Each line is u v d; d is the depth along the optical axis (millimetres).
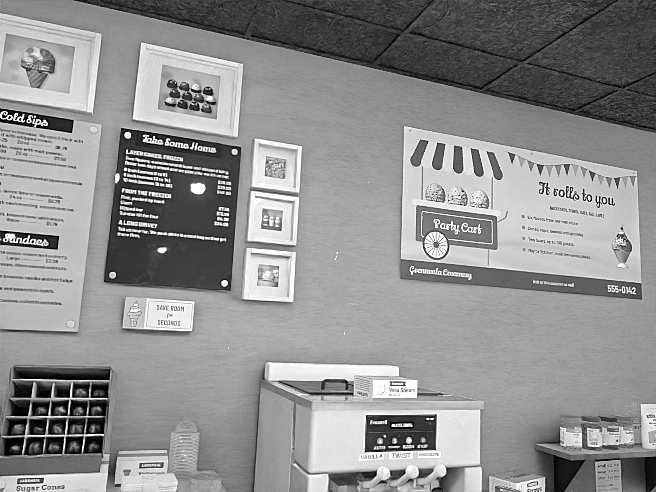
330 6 2142
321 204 2425
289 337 2297
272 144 2333
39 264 1981
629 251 3030
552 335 2777
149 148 2170
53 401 1800
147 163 2160
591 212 2962
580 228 2912
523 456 2625
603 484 2770
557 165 2922
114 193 2102
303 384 2024
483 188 2729
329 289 2387
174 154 2201
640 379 2946
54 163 2041
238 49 2381
